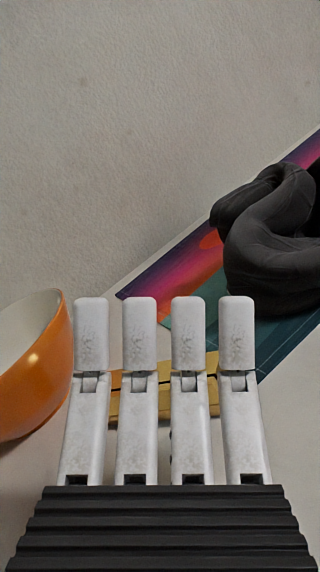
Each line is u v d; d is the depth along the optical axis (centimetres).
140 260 52.5
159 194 52.0
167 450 23.4
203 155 53.6
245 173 56.6
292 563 9.6
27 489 27.2
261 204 28.4
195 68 51.0
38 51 43.7
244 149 55.9
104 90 47.1
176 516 11.3
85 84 46.1
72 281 49.5
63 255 48.5
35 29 43.2
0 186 44.4
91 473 14.4
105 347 16.9
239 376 16.9
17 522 25.2
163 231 53.1
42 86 44.4
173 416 15.8
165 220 53.0
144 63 48.4
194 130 52.4
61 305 31.5
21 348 39.4
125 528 10.9
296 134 58.9
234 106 54.1
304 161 48.1
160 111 50.2
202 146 53.3
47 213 46.9
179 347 16.7
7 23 42.1
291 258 24.7
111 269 51.2
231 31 52.1
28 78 43.7
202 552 10.2
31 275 47.4
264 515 11.5
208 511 11.6
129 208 50.8
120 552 10.2
